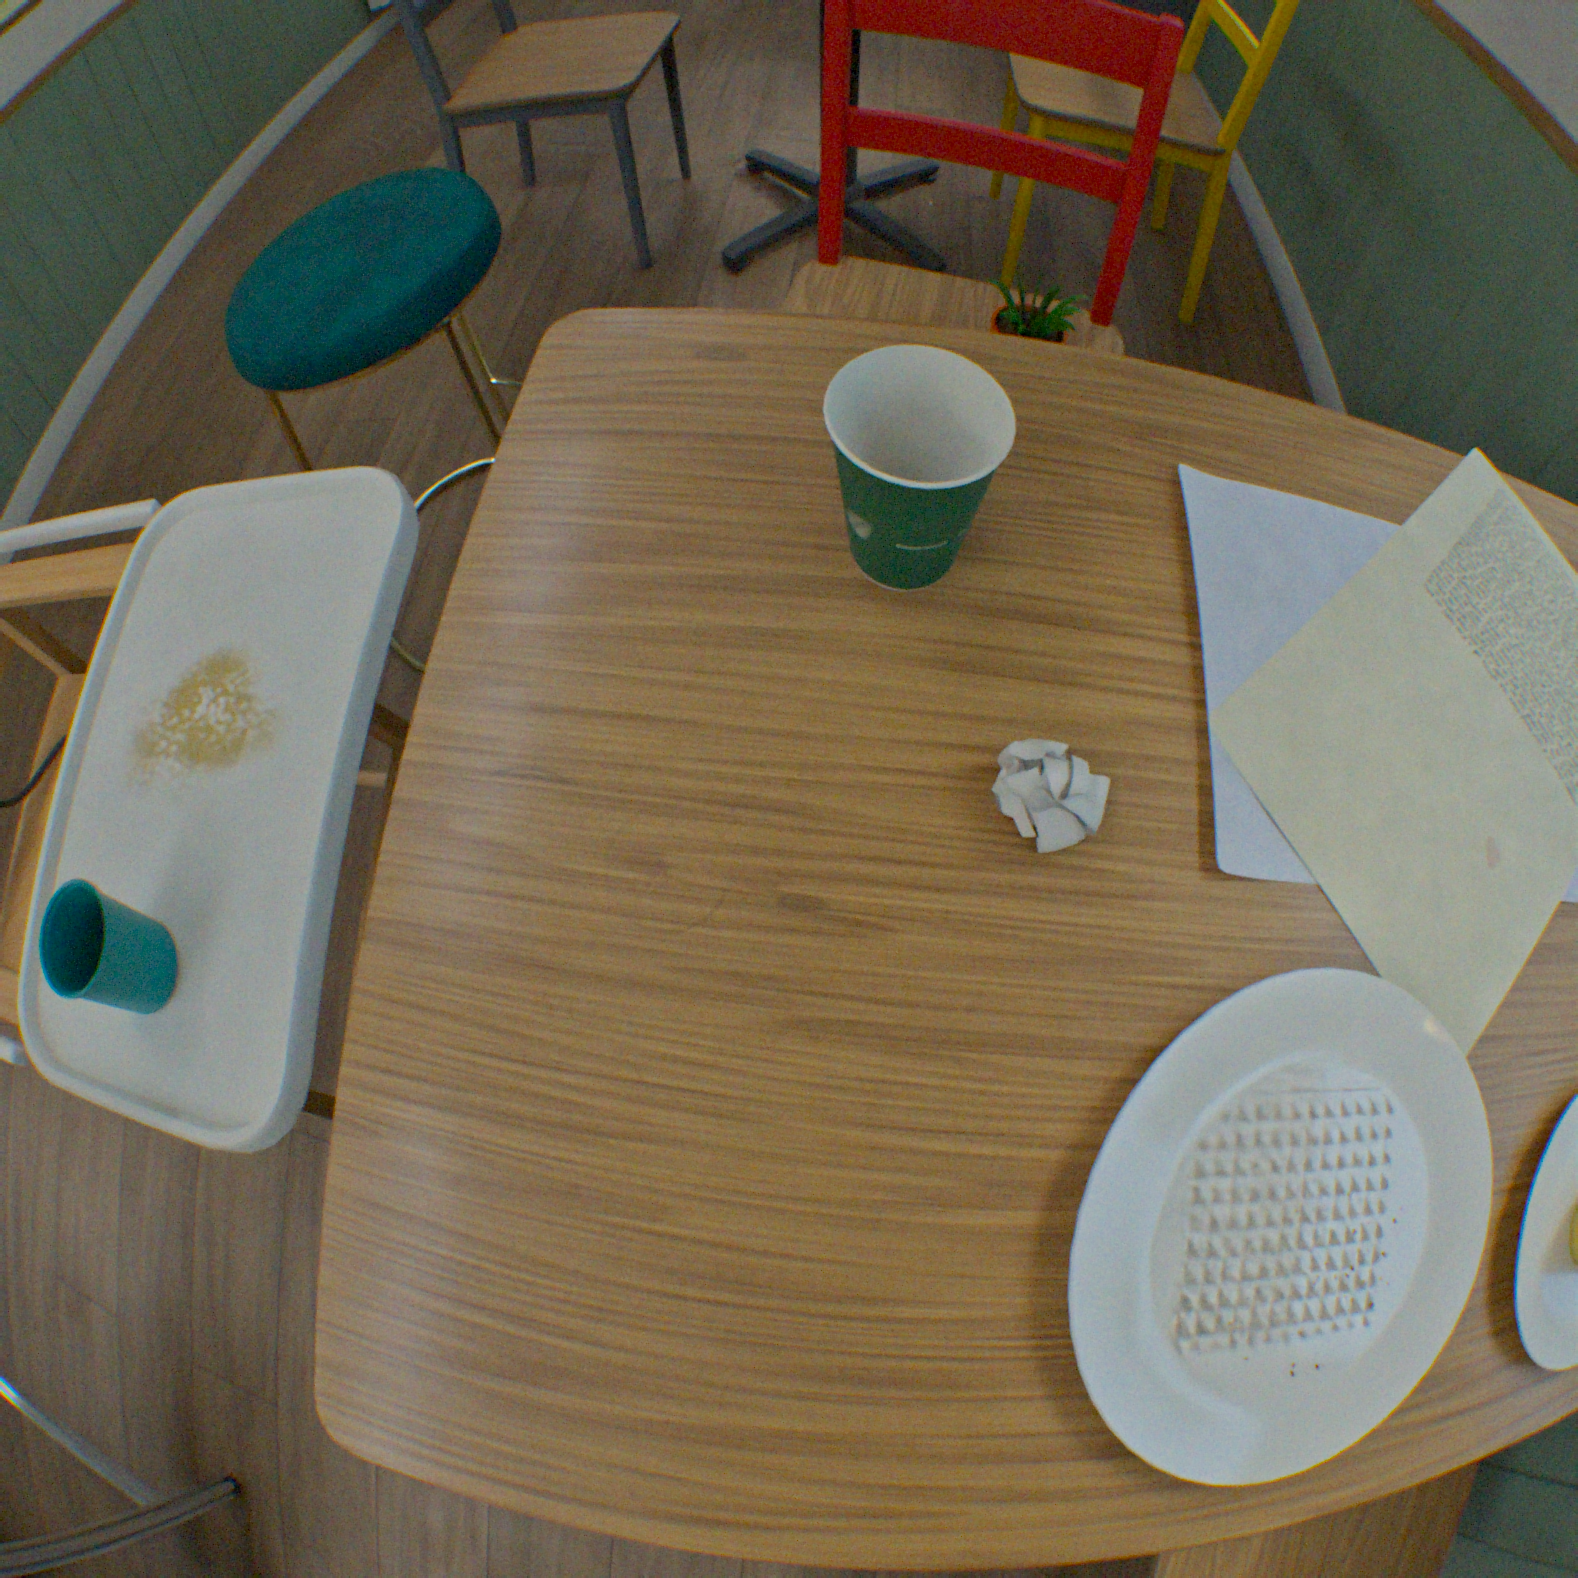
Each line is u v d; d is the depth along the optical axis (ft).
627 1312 1.195
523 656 1.573
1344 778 1.455
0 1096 3.508
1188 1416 1.061
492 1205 1.252
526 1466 1.092
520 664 1.568
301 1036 1.330
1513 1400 0.983
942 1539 1.040
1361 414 4.353
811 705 1.527
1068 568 1.614
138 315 5.737
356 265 2.468
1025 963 1.371
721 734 1.512
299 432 5.021
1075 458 1.707
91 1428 2.806
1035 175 2.701
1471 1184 1.135
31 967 1.355
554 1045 1.341
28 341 4.431
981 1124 1.288
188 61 4.825
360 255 2.489
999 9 2.126
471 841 1.457
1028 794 1.384
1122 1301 1.142
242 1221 3.388
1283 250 5.167
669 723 1.521
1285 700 1.511
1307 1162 1.210
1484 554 1.640
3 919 2.070
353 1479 2.934
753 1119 1.300
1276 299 5.347
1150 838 1.434
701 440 1.732
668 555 1.637
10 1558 0.955
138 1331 3.105
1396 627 1.567
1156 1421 1.055
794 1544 1.045
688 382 1.791
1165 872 1.413
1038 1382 1.136
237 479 4.920
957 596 1.595
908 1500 1.071
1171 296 5.286
